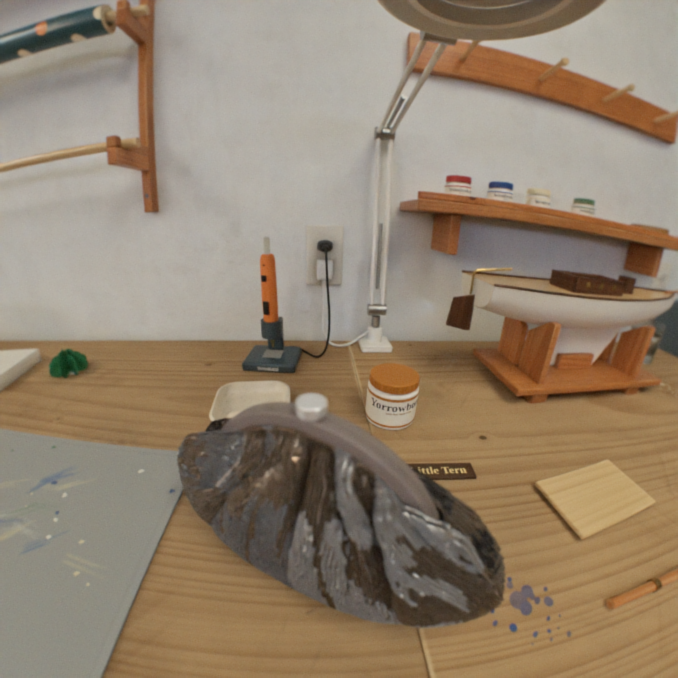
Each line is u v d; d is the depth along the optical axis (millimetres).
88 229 531
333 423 153
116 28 388
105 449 307
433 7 187
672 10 373
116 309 600
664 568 174
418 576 137
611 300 373
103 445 312
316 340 656
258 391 435
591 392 451
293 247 579
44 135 448
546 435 356
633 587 168
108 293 586
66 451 294
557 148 518
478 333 672
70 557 187
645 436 337
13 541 185
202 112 470
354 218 564
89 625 146
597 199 560
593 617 156
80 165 481
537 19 169
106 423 353
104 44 397
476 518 150
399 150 518
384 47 443
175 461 303
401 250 592
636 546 199
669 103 466
